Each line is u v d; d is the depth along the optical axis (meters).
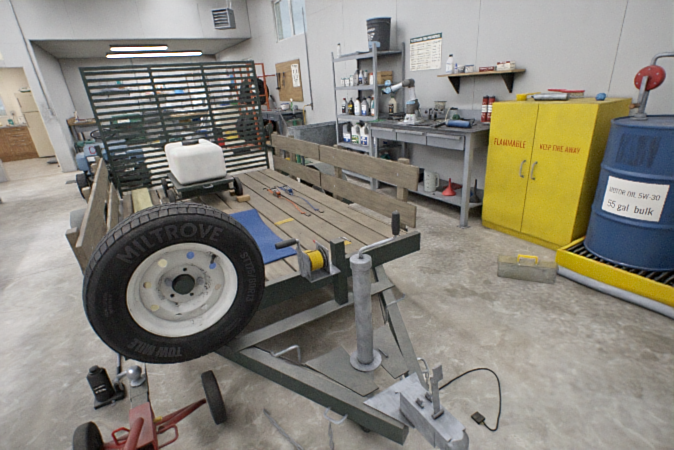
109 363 1.967
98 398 1.683
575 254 2.421
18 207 5.122
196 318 1.339
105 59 10.171
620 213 2.173
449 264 2.714
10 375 1.935
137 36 7.303
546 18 2.831
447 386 1.659
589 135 2.358
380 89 4.825
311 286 1.790
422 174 4.118
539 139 2.652
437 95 3.995
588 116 2.334
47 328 2.315
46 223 4.345
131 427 1.122
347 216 2.439
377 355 1.332
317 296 2.436
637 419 1.441
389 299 1.684
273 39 7.387
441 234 3.229
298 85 6.884
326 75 5.939
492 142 3.003
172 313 1.286
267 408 1.617
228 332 1.363
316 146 2.994
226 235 1.241
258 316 2.272
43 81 6.774
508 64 3.049
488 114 3.387
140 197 3.139
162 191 3.426
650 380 1.610
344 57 4.584
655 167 1.977
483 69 3.253
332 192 2.914
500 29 3.177
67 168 7.369
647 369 1.668
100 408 1.685
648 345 1.806
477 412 1.507
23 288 2.844
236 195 3.113
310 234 2.192
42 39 6.611
